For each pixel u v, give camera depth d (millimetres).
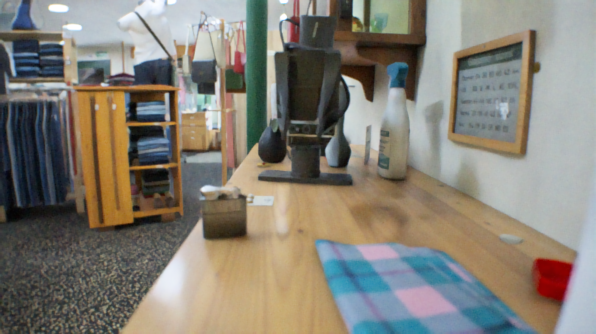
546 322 214
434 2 714
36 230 2506
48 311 1493
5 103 2338
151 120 2652
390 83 685
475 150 565
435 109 725
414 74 832
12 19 2592
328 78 415
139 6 2581
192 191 3867
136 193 3088
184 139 6965
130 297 1688
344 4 729
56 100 2715
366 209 487
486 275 289
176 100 2677
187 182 4310
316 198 541
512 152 447
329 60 413
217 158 6285
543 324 212
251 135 1461
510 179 467
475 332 198
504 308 230
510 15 455
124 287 1781
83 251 2195
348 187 618
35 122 2485
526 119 424
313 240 371
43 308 1511
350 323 213
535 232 390
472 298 239
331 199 537
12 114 2370
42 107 2507
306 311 241
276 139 851
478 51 530
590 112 320
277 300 255
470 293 250
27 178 2507
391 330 204
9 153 2419
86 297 1652
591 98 317
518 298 248
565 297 233
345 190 596
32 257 2041
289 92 438
